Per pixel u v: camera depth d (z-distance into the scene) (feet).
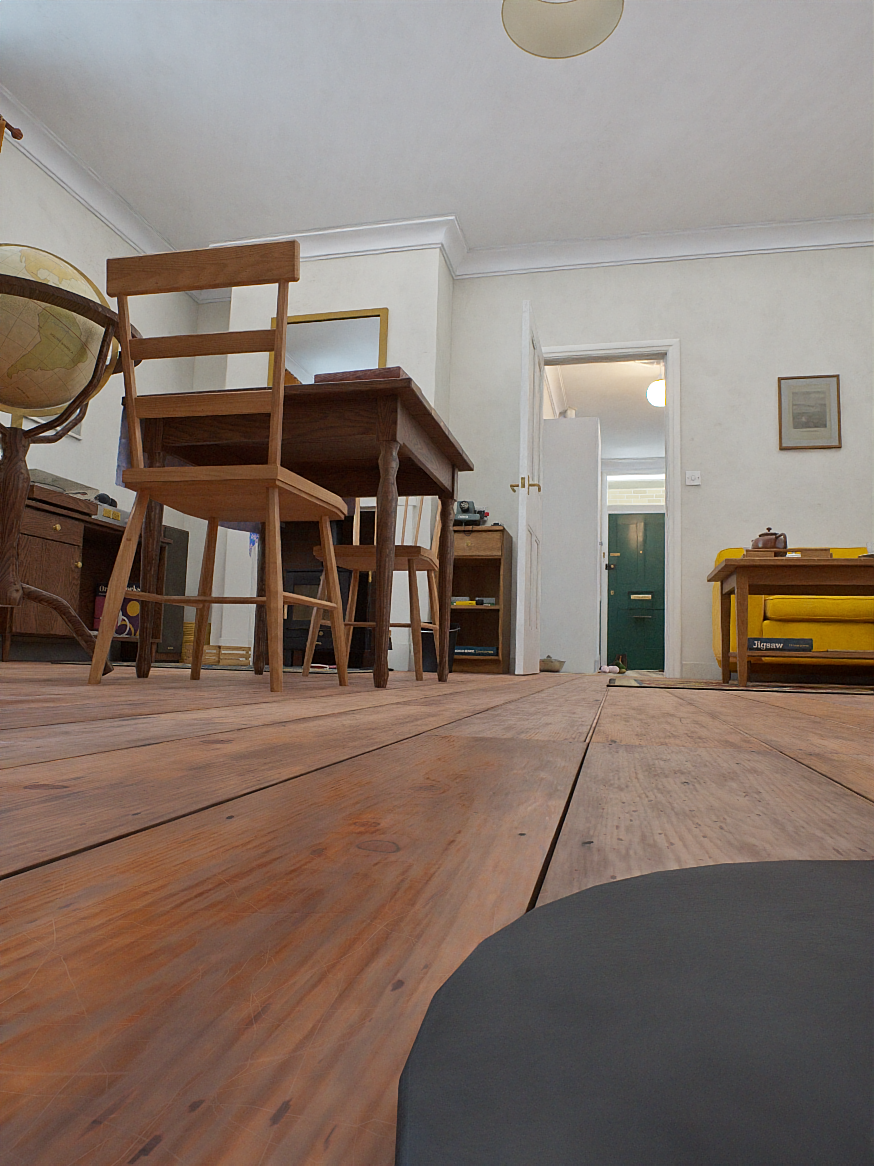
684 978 0.418
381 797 1.250
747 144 12.213
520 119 11.851
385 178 13.461
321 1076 0.409
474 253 15.741
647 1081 0.316
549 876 0.813
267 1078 0.405
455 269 15.980
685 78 10.856
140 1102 0.377
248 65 10.861
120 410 14.895
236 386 15.677
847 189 13.253
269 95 11.463
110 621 4.954
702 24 9.887
